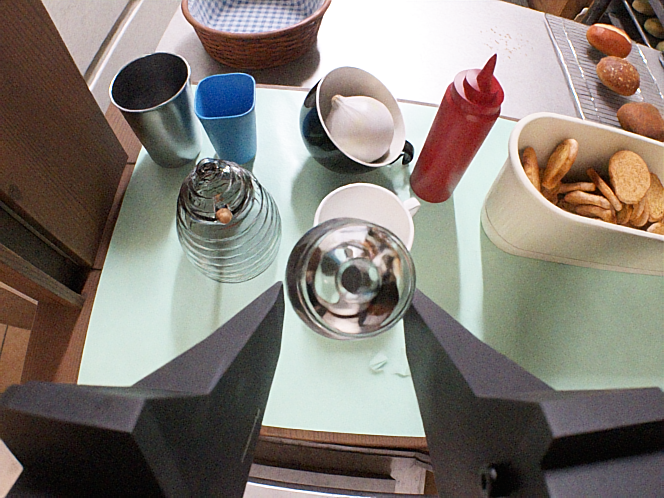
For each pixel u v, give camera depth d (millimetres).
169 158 456
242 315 102
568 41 762
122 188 468
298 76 655
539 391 70
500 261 460
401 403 396
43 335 395
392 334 422
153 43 927
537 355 421
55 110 318
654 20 1166
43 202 323
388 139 437
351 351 413
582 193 401
